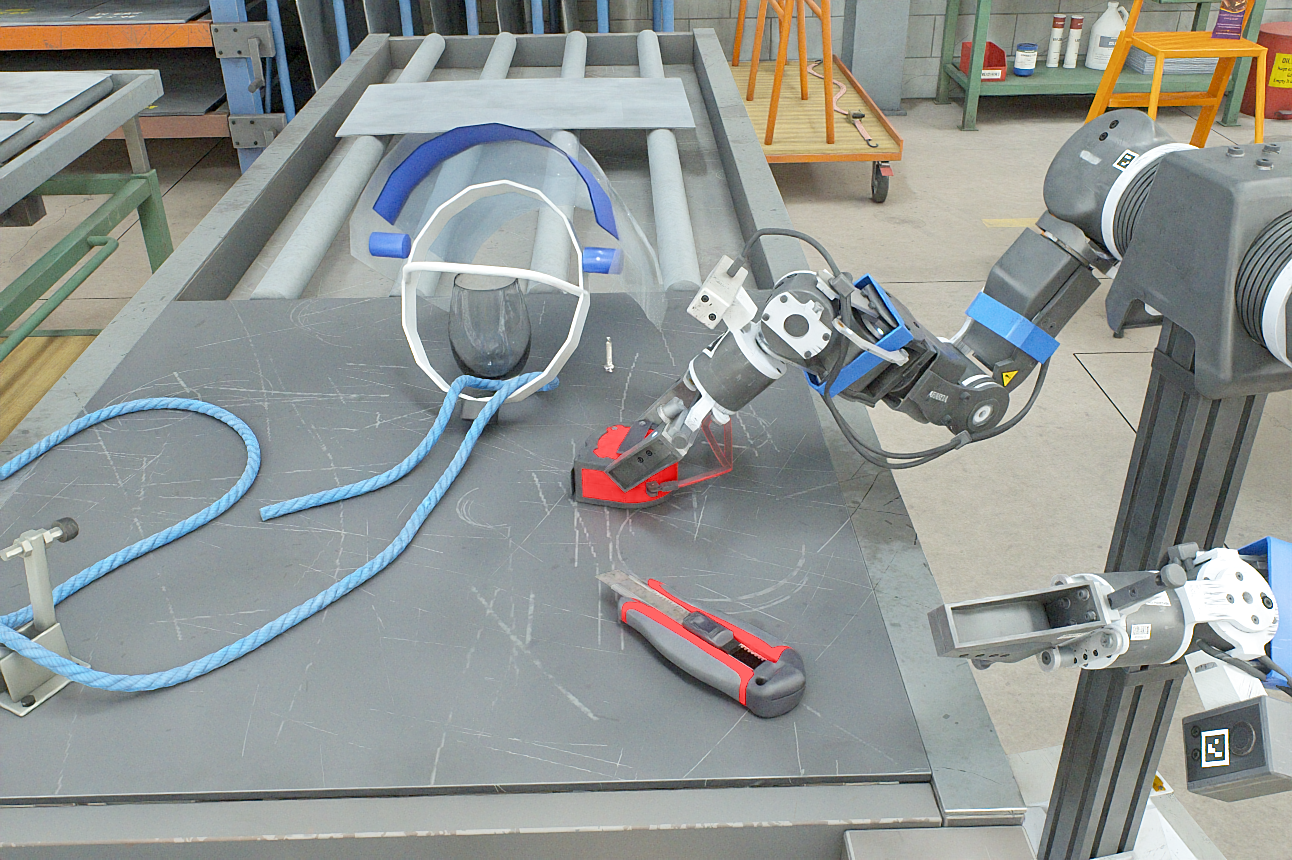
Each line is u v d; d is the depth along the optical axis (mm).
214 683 791
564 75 2327
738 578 887
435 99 2130
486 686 786
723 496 987
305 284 1462
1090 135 970
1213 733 688
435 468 1031
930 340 973
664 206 1625
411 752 734
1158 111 5619
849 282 869
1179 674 1020
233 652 806
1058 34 5514
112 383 1182
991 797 696
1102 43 5465
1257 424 896
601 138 2218
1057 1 5670
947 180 4727
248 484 999
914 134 5318
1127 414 3018
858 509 967
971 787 703
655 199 1685
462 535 941
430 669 801
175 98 4623
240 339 1270
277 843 687
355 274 1634
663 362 1210
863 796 707
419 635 833
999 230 4215
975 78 5249
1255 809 1879
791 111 4813
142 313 1334
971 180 4723
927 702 767
